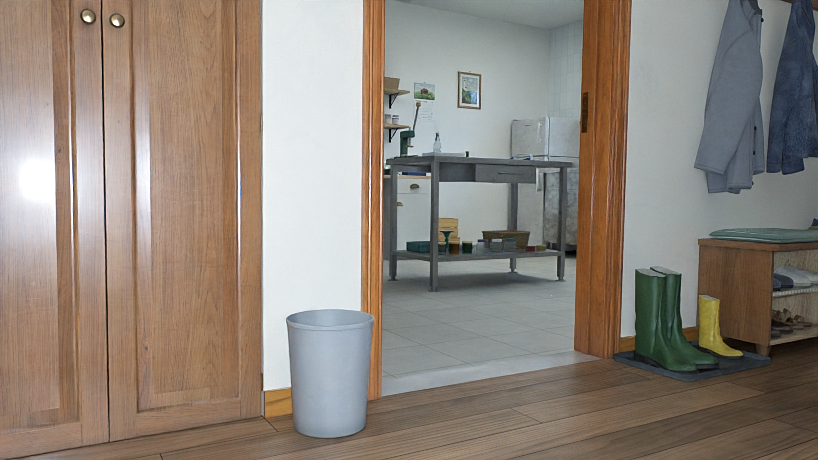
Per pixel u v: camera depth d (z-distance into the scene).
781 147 2.902
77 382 1.575
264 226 1.783
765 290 2.492
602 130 2.474
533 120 6.771
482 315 3.354
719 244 2.643
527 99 7.295
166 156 1.643
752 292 2.537
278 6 1.765
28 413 1.523
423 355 2.516
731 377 2.263
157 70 1.620
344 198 1.901
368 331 1.695
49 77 1.502
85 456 1.530
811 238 2.593
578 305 2.603
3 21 1.450
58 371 1.548
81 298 1.563
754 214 2.949
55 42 1.505
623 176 2.468
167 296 1.665
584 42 2.545
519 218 7.001
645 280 2.388
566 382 2.179
